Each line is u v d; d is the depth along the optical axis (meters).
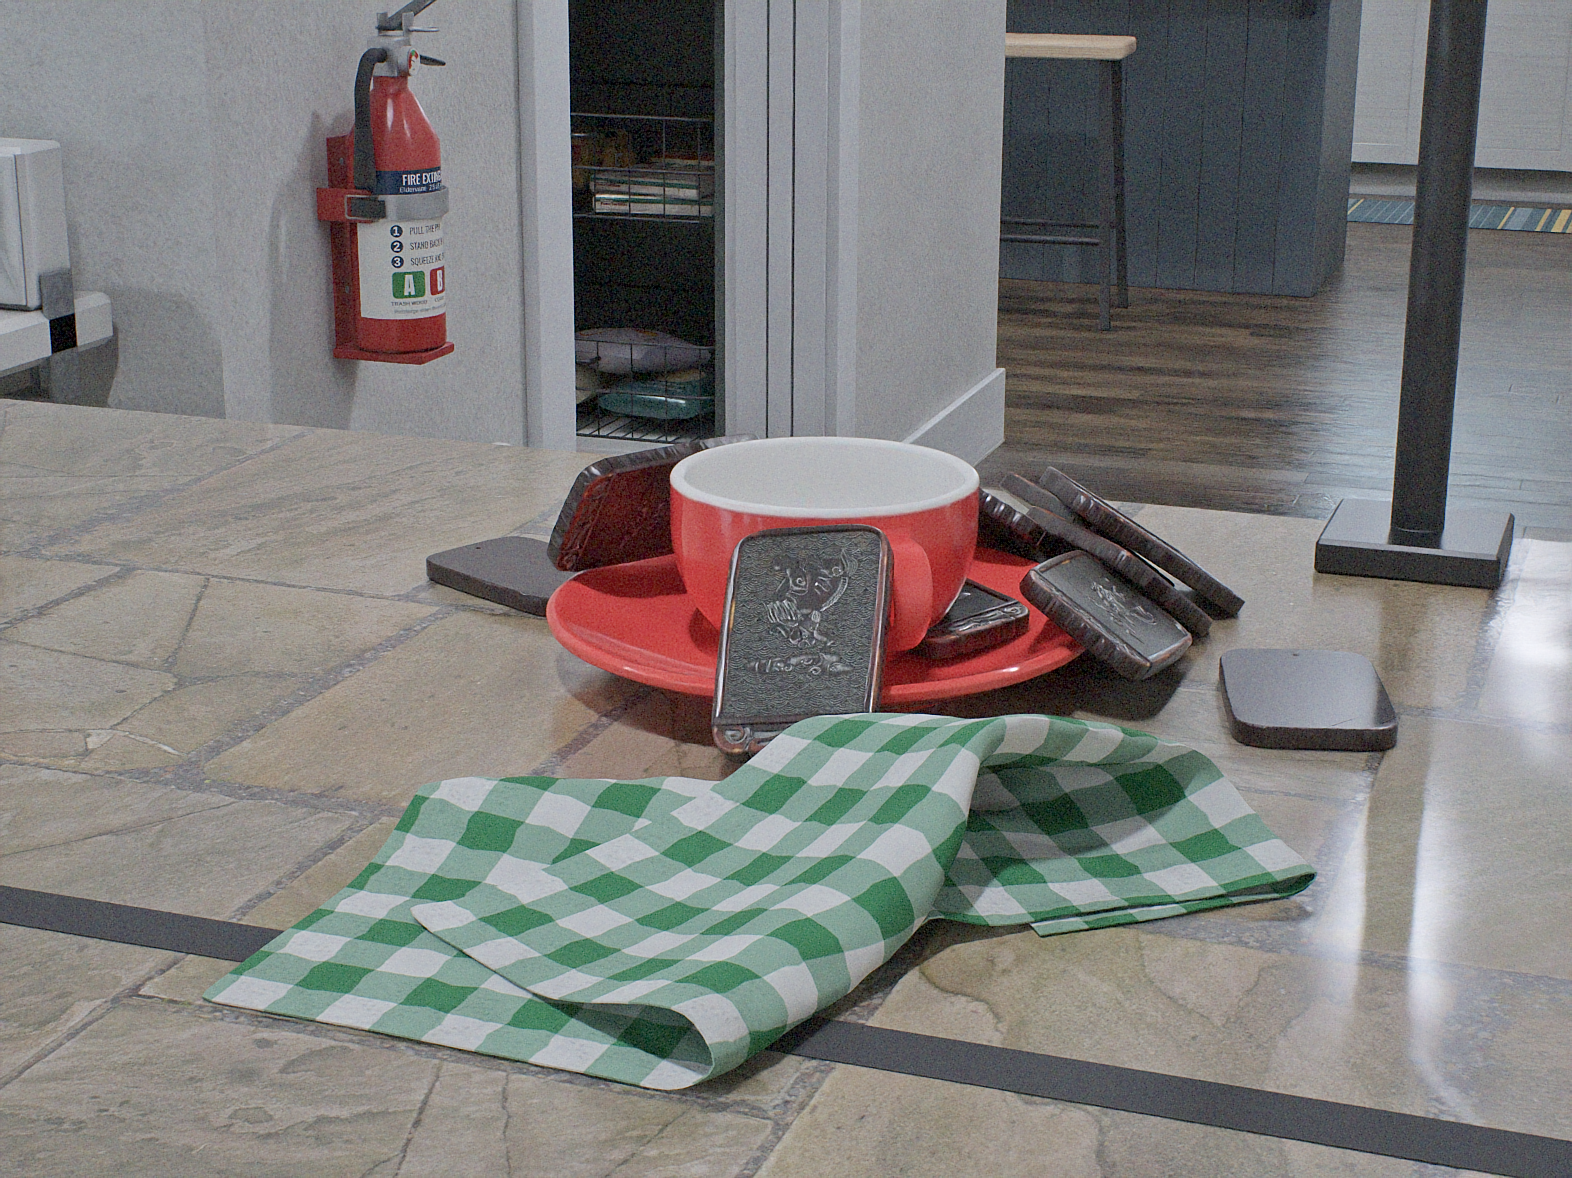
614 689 0.748
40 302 2.151
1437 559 0.852
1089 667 0.770
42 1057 0.526
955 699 0.703
